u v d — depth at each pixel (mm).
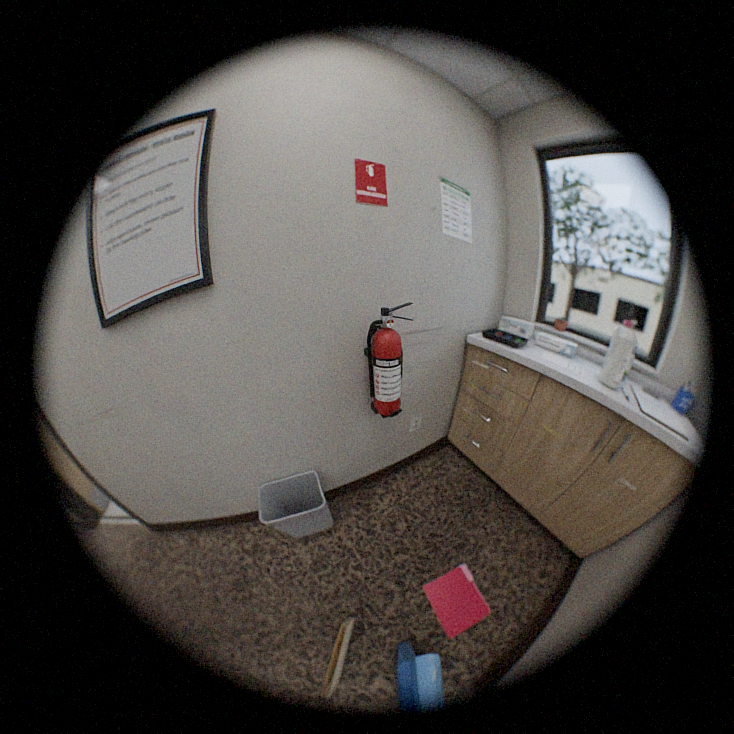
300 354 562
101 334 174
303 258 449
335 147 312
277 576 484
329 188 380
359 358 668
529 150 352
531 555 444
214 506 595
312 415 671
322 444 750
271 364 528
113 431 249
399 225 523
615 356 294
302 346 555
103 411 213
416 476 1068
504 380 736
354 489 998
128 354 258
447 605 364
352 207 436
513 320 826
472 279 774
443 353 871
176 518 488
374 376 641
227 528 646
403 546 672
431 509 847
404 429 970
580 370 459
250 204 310
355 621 334
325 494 907
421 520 795
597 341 531
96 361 175
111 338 204
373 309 616
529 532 560
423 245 593
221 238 315
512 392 704
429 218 552
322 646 211
